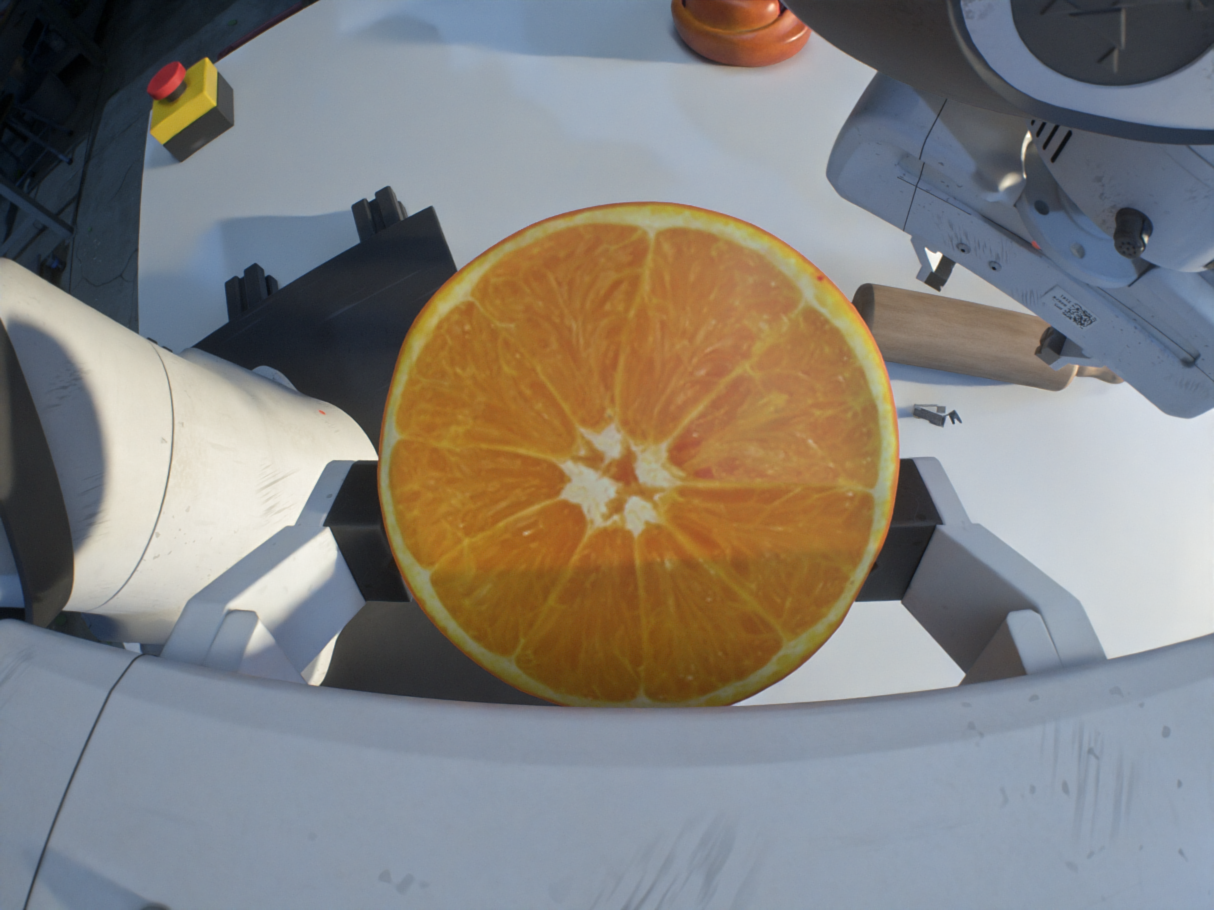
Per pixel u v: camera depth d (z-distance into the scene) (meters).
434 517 0.083
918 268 0.343
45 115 1.829
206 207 0.427
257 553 0.078
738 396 0.077
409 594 0.094
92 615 0.219
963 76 0.064
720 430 0.078
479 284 0.078
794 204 0.361
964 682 0.074
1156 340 0.174
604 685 0.084
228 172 0.434
